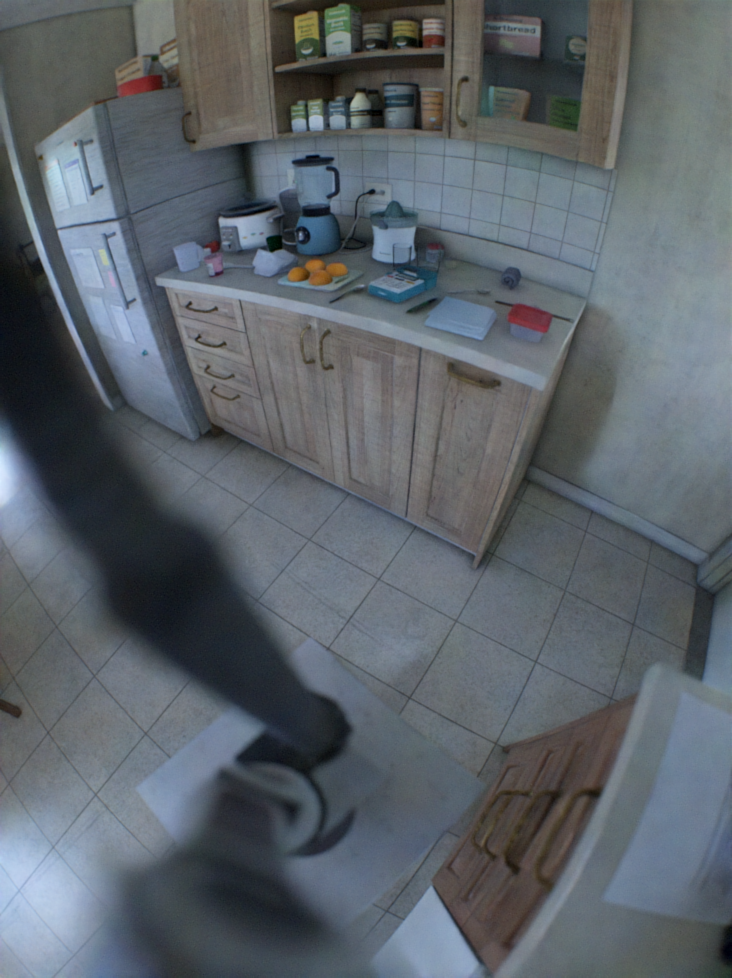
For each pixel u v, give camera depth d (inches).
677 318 39.32
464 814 40.47
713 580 54.91
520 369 33.93
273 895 2.66
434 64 28.71
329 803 14.92
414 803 20.32
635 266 38.46
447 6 18.12
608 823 13.05
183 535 4.64
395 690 51.18
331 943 2.03
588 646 53.36
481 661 53.21
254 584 61.18
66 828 35.37
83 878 31.01
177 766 21.31
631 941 8.65
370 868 17.77
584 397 55.90
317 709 12.41
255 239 53.97
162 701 49.34
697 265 33.17
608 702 47.82
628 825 12.78
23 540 65.88
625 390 50.89
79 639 54.20
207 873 2.60
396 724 23.51
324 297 42.91
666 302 38.95
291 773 14.47
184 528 4.73
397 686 51.51
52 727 44.72
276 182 55.77
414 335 37.81
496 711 48.71
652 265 36.97
